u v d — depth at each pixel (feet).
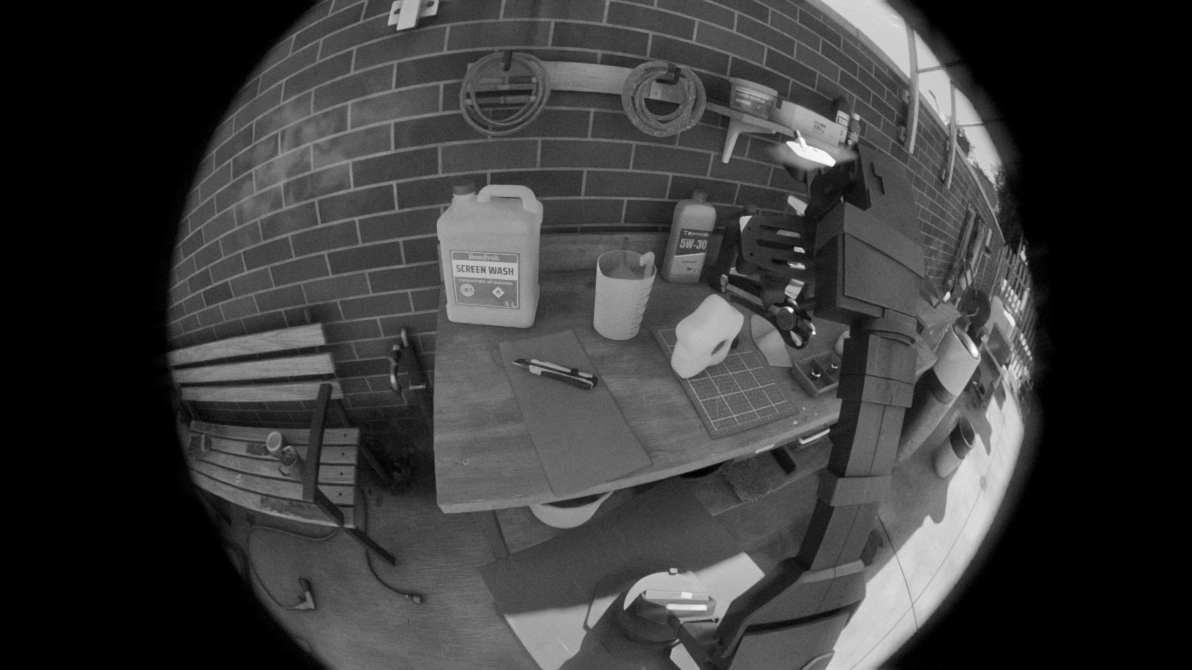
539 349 2.382
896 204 0.490
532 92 2.052
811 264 0.871
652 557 1.852
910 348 0.486
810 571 0.461
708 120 2.658
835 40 2.111
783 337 1.181
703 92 2.234
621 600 1.494
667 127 2.376
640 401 2.157
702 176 3.010
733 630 0.463
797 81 2.486
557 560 1.787
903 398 0.478
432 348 3.377
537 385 2.151
